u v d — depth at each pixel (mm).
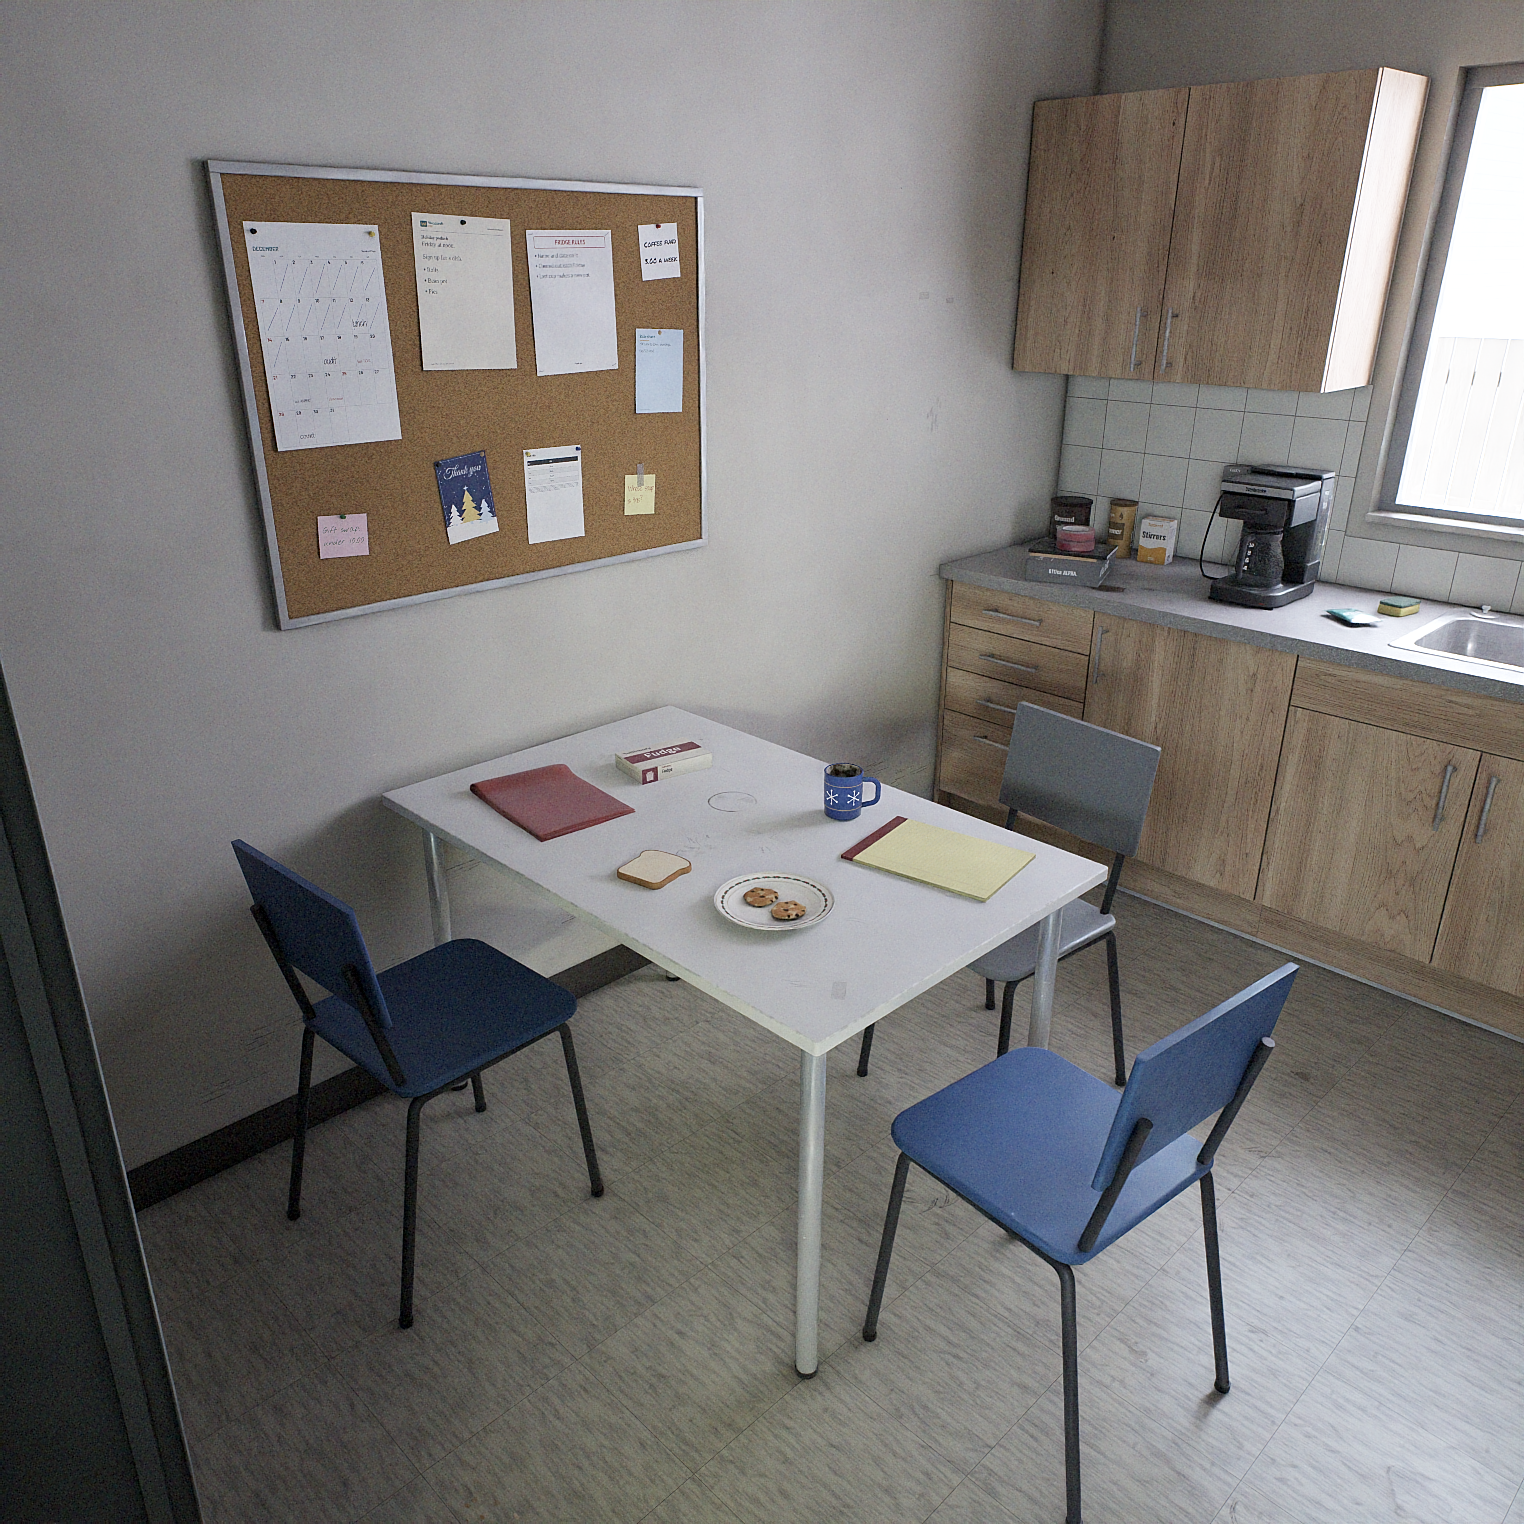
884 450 3484
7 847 1195
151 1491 1520
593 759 2783
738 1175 2609
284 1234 2453
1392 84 2972
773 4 2797
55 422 2023
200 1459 2005
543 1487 1957
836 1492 1951
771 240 2981
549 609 2816
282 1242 2433
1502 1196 2574
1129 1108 1631
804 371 3178
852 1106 2820
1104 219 3464
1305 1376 2159
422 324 2400
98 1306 1404
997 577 3673
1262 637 3149
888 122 3147
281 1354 2190
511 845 2378
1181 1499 1947
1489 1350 2217
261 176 2129
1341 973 3353
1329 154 3026
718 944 2041
